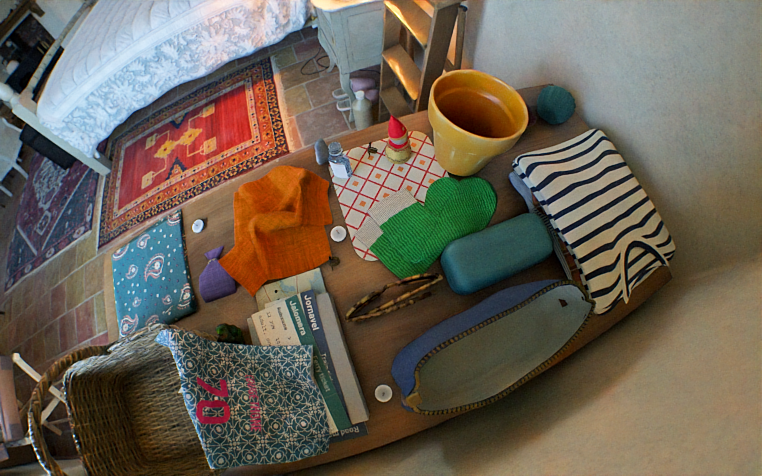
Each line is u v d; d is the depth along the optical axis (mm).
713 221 298
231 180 1351
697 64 223
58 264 1274
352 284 412
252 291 408
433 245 396
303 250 427
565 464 174
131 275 423
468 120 438
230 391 293
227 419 267
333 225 438
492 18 616
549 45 498
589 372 319
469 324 290
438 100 379
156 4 841
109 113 1037
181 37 956
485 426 328
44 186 1497
